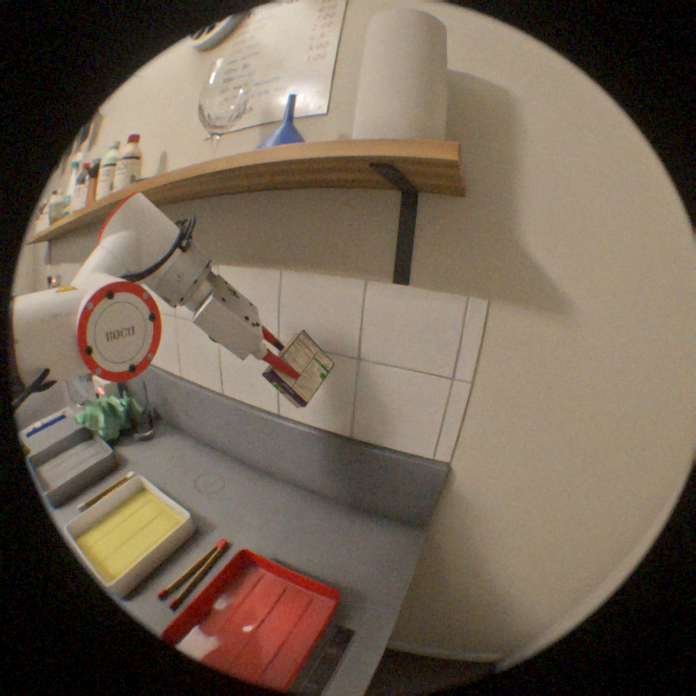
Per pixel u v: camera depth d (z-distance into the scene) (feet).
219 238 1.813
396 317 1.545
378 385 1.678
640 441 1.211
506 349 1.411
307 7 1.111
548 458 1.458
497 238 1.290
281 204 1.606
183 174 1.091
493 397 1.494
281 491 1.989
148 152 1.877
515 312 1.351
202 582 1.153
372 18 0.760
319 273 1.642
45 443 1.617
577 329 1.252
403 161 0.854
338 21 1.115
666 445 1.132
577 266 1.178
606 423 1.286
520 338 1.372
